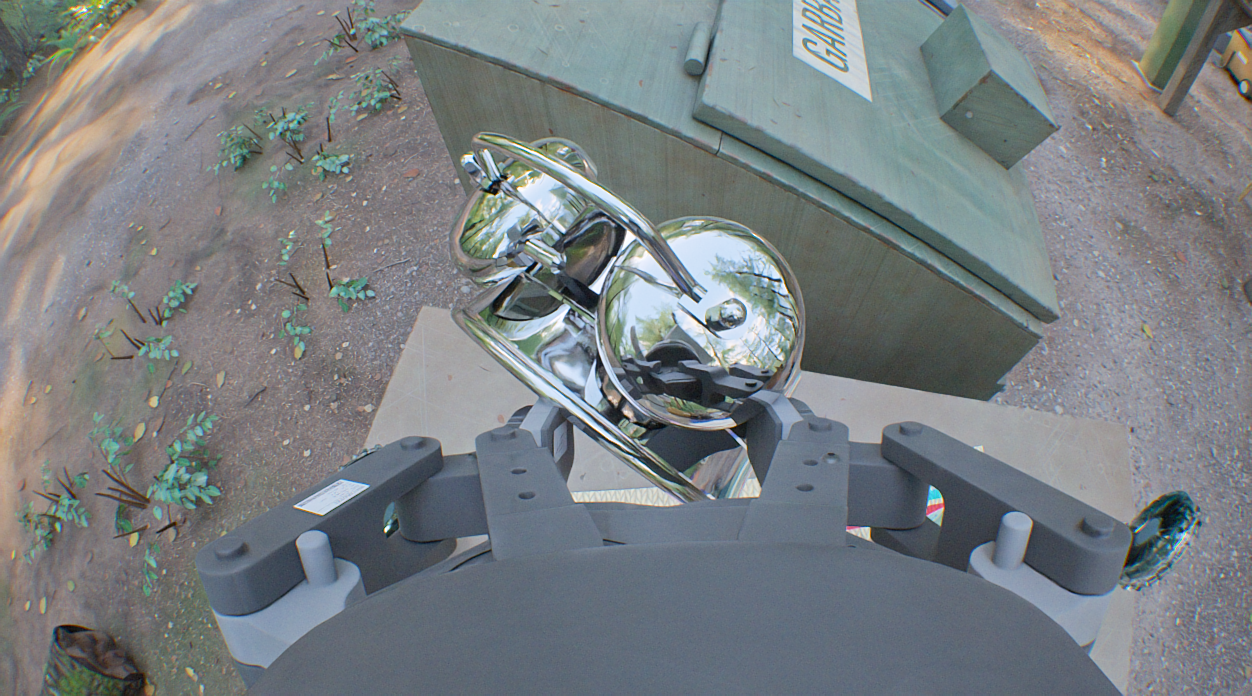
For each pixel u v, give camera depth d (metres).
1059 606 0.052
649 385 0.121
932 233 0.474
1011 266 0.500
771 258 0.125
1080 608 0.052
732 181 0.469
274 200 2.020
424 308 0.548
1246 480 1.064
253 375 1.663
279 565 0.068
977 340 0.560
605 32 0.461
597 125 0.451
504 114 0.462
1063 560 0.056
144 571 1.228
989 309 0.509
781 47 0.504
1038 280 0.515
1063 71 2.173
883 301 0.552
